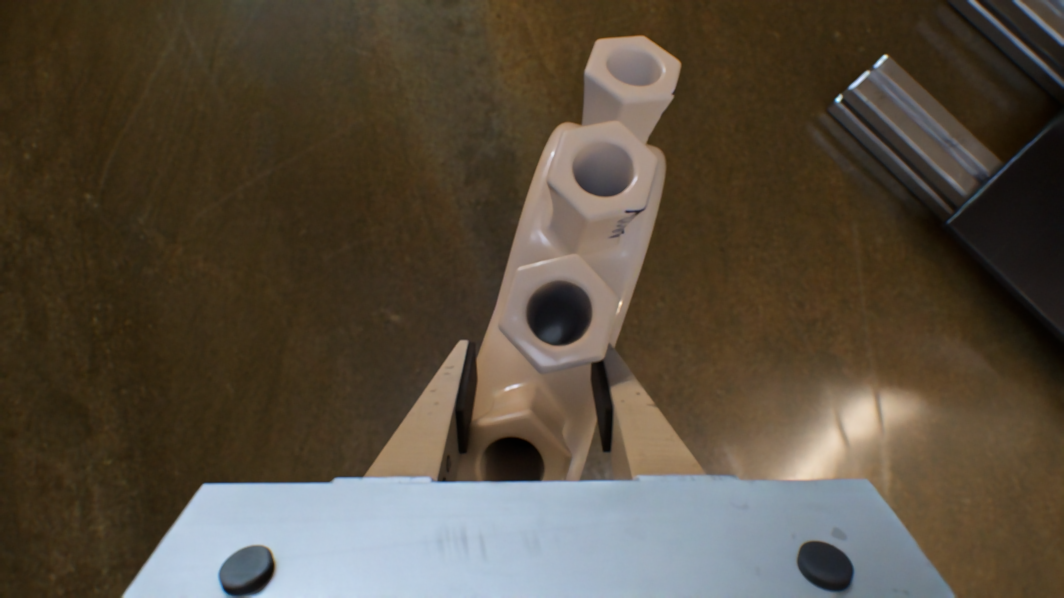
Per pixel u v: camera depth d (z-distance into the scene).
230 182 0.351
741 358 0.330
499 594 0.065
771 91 0.349
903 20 0.352
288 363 0.337
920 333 0.329
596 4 0.358
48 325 0.344
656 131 0.348
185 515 0.076
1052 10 0.318
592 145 0.151
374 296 0.340
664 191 0.343
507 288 0.186
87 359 0.341
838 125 0.345
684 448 0.115
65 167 0.355
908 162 0.329
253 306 0.342
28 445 0.336
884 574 0.067
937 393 0.325
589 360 0.135
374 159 0.350
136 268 0.346
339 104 0.355
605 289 0.137
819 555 0.068
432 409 0.129
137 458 0.333
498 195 0.346
